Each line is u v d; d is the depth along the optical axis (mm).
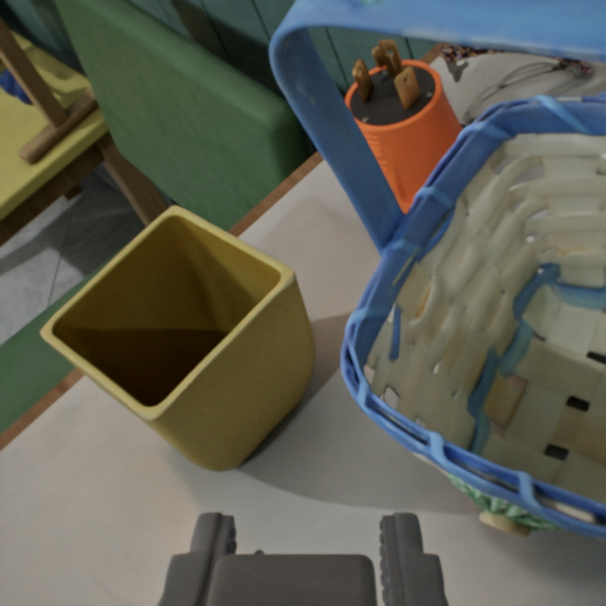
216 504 464
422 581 251
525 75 573
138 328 476
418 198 367
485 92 575
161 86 905
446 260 387
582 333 443
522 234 421
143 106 988
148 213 1594
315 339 505
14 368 1199
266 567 193
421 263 378
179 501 472
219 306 501
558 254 431
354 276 522
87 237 2075
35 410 540
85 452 509
